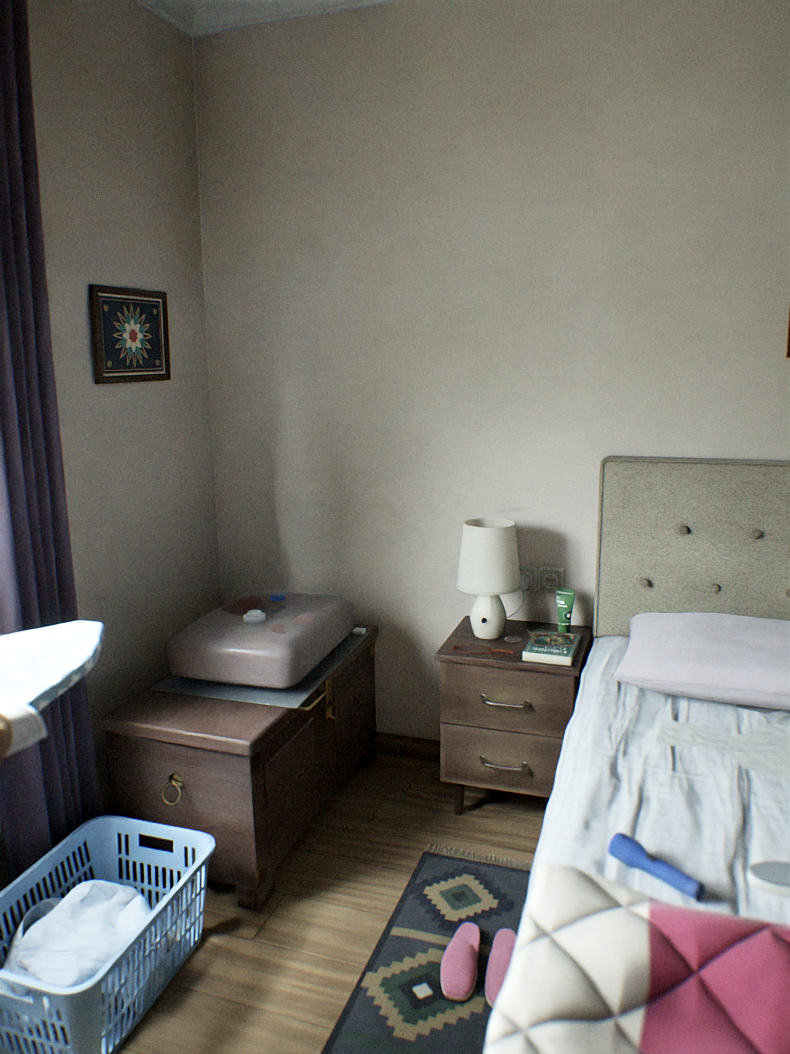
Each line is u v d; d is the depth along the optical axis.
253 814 2.005
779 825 1.428
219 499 2.959
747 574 2.311
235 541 2.971
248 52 2.594
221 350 2.837
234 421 2.875
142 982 1.690
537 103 2.339
